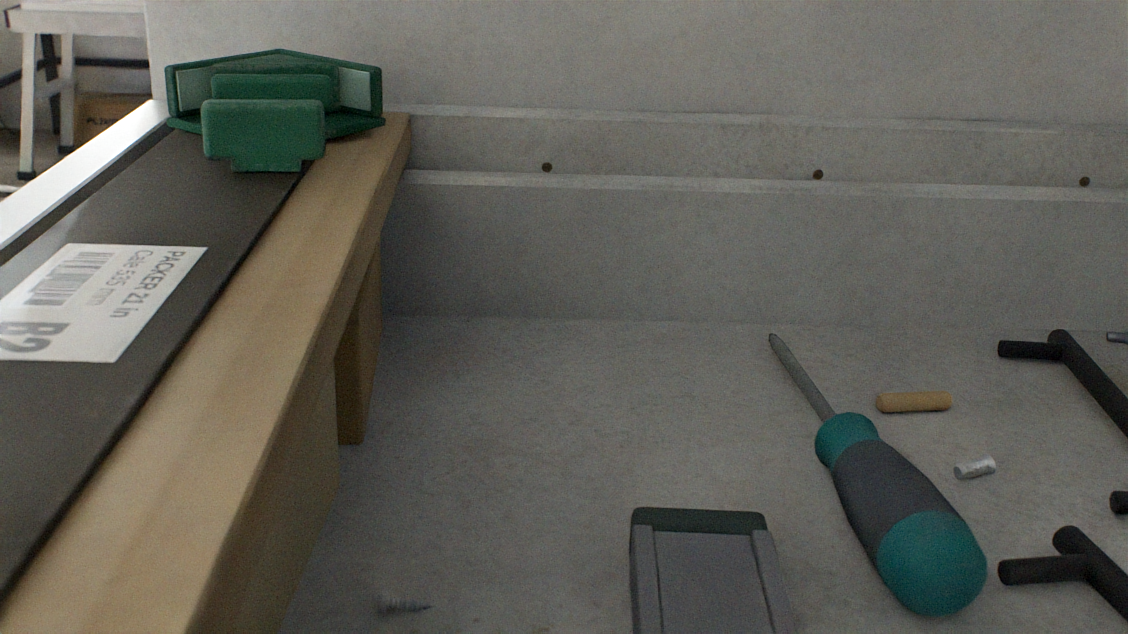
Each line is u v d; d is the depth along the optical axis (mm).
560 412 442
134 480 214
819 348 509
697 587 314
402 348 492
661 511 346
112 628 175
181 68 449
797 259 522
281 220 361
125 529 199
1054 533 363
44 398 237
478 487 389
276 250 335
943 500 339
